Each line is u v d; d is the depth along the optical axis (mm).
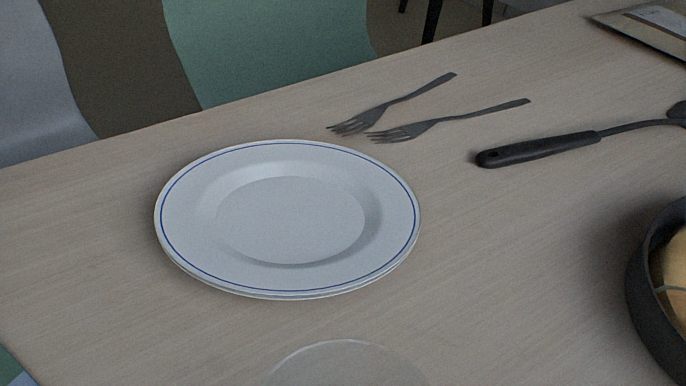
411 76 650
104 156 514
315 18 1065
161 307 401
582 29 765
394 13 2319
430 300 420
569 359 392
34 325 384
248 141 544
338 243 441
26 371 356
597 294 435
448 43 713
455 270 443
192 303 405
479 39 725
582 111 619
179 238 419
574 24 774
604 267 456
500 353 391
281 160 495
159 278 419
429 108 605
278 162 494
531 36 740
